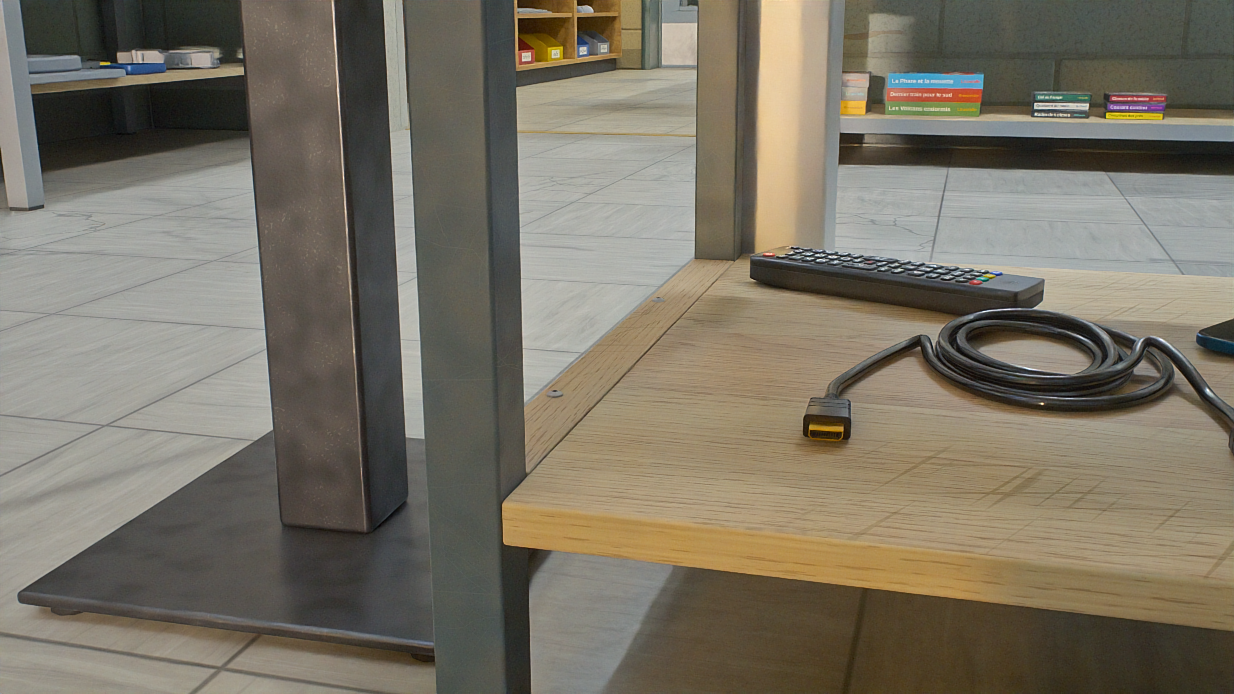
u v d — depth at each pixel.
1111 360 0.599
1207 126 2.341
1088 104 2.457
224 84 3.124
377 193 0.705
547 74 5.553
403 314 1.318
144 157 2.745
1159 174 2.399
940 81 2.526
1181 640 0.633
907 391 0.581
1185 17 2.657
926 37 2.809
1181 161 2.600
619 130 3.315
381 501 0.735
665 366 0.623
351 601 0.644
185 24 3.315
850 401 0.537
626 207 2.025
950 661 0.614
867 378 0.602
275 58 0.661
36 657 0.621
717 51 0.852
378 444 0.726
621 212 1.975
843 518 0.437
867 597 0.681
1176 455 0.497
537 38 5.765
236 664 0.613
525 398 1.032
